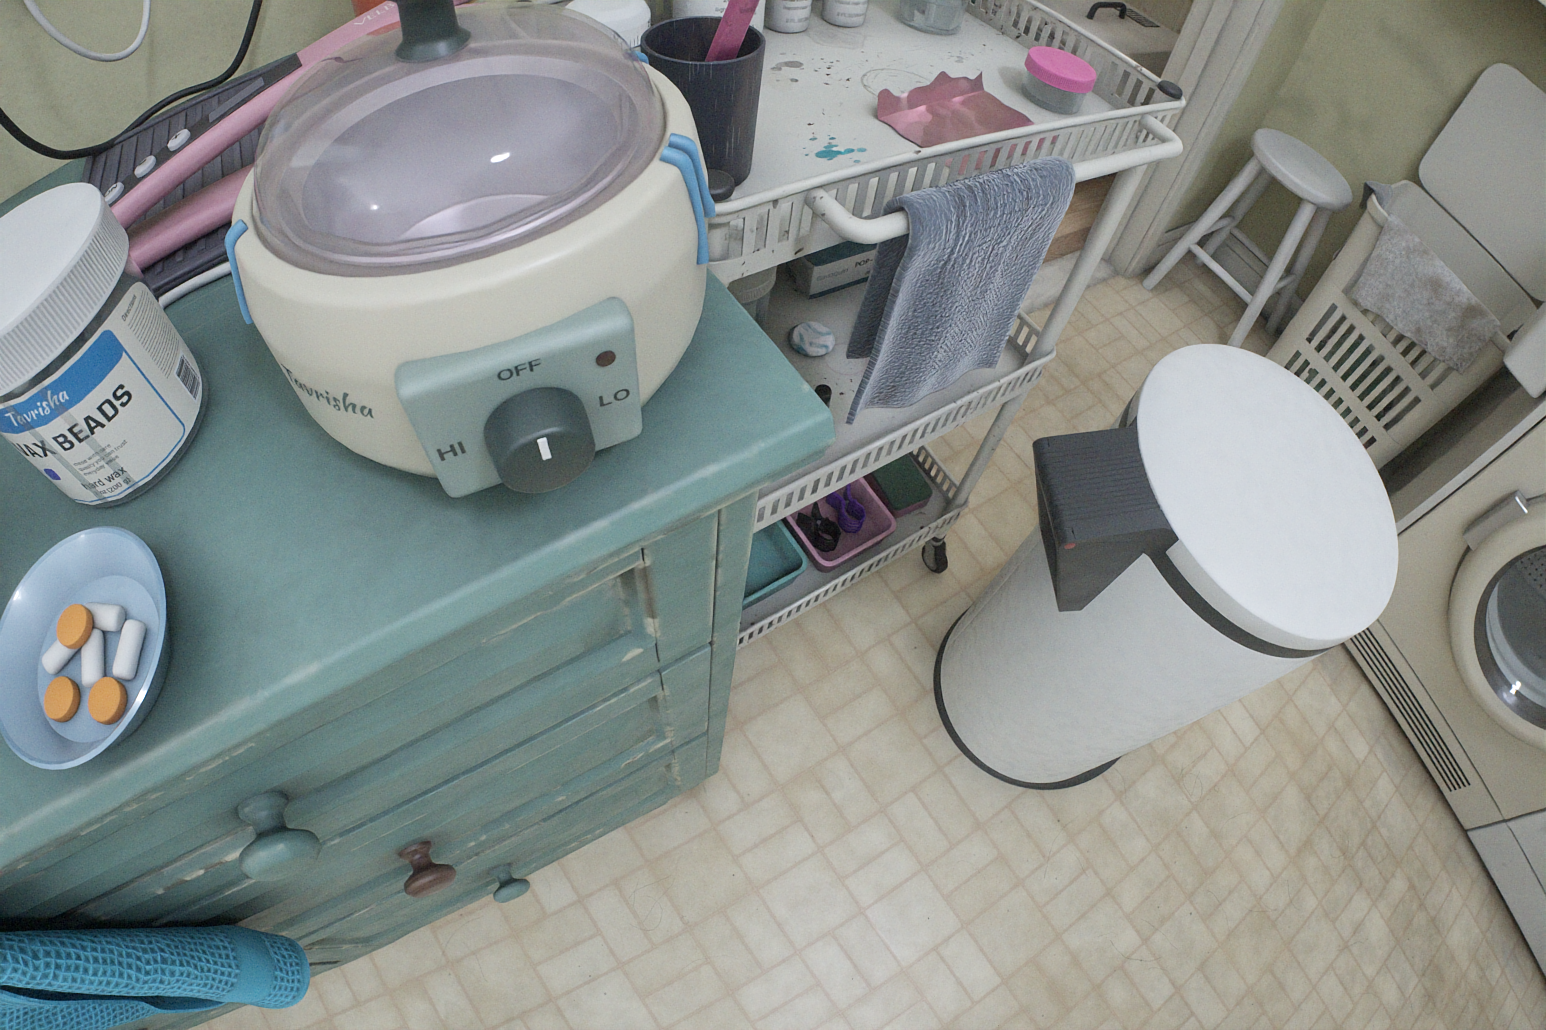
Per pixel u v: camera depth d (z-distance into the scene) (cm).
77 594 18.5
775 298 79.5
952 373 48.2
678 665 42.8
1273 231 142.9
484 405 17.4
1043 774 92.1
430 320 15.7
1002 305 45.6
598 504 22.5
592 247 16.5
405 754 32.8
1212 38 104.1
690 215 19.2
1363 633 105.8
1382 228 91.6
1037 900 90.0
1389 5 89.8
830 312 79.0
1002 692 84.4
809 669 105.4
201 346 24.8
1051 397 134.4
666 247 18.5
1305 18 102.7
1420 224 104.2
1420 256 87.2
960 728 98.6
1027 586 76.1
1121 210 55.7
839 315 78.9
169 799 22.1
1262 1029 78.7
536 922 85.0
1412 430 103.8
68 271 14.8
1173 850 93.6
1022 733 84.9
